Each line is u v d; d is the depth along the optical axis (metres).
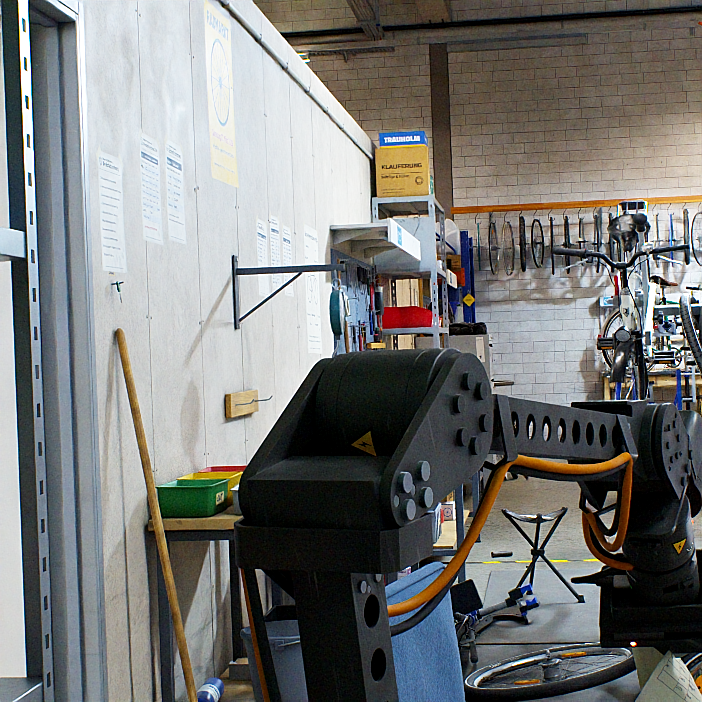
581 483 1.137
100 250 3.665
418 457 0.705
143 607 3.930
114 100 3.835
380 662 0.730
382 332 9.538
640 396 6.553
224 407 5.005
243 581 0.708
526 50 17.753
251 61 5.711
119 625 3.708
